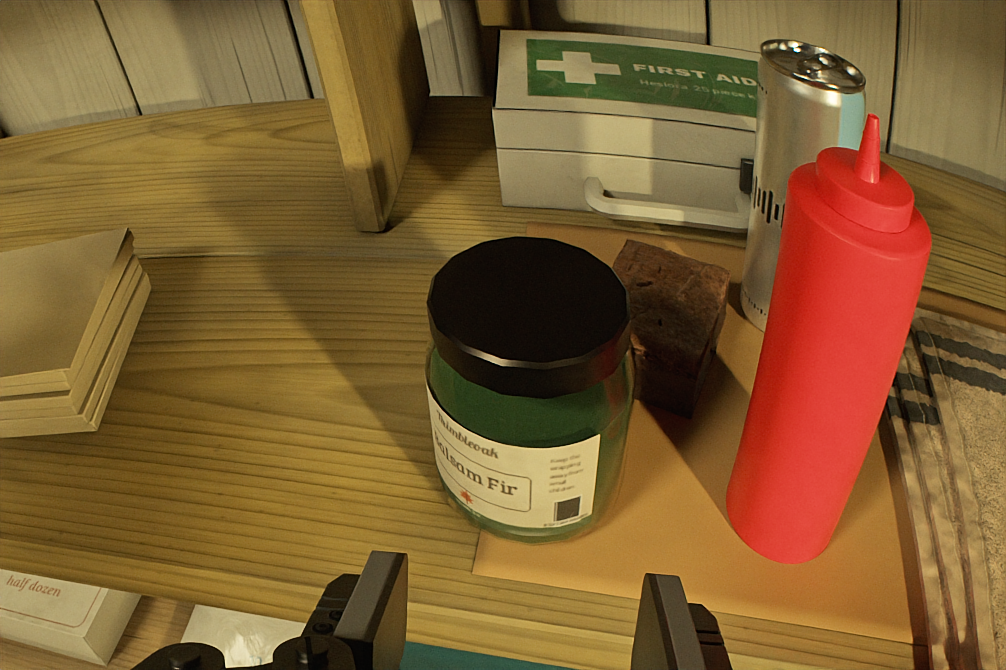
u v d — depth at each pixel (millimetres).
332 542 362
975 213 340
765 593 278
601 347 247
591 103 393
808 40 426
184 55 719
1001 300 298
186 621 847
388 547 351
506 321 266
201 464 412
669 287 344
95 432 451
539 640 315
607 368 255
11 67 791
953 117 379
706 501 310
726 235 397
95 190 627
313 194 530
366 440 389
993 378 264
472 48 602
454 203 481
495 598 321
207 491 401
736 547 294
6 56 779
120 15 698
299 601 362
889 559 261
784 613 270
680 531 307
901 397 289
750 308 345
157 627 853
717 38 477
